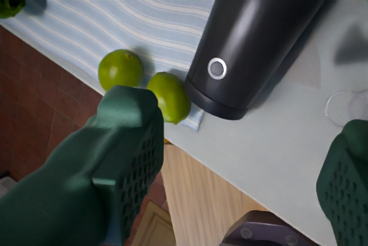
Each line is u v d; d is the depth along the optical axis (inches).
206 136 16.17
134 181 2.80
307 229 16.04
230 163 16.26
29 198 2.07
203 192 25.11
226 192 24.22
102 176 2.30
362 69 12.15
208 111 11.85
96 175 2.31
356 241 2.59
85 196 2.21
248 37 9.86
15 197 2.06
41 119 72.28
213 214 25.63
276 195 15.95
